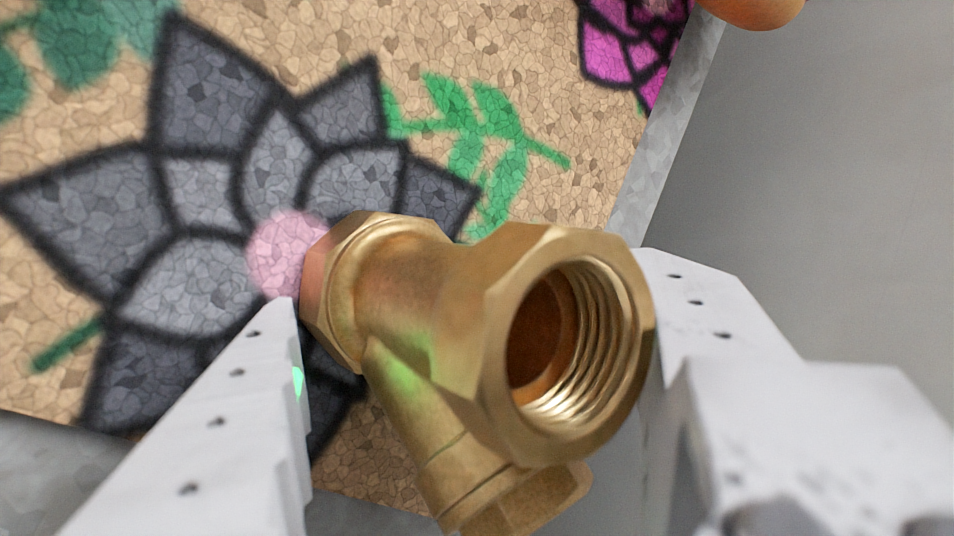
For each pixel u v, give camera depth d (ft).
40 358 0.280
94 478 0.309
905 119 0.537
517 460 0.223
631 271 0.247
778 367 0.169
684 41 0.540
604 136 0.474
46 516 0.298
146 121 0.296
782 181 0.599
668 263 0.332
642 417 0.295
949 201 0.484
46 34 0.270
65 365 0.286
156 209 0.302
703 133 0.699
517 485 0.274
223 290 0.323
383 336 0.296
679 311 0.273
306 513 0.376
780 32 0.681
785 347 0.241
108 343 0.295
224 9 0.311
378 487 0.387
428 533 0.430
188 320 0.314
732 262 0.600
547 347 0.280
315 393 0.358
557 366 0.276
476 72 0.402
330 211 0.353
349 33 0.350
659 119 0.530
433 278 0.267
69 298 0.284
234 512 0.171
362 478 0.380
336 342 0.326
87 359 0.290
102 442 0.309
